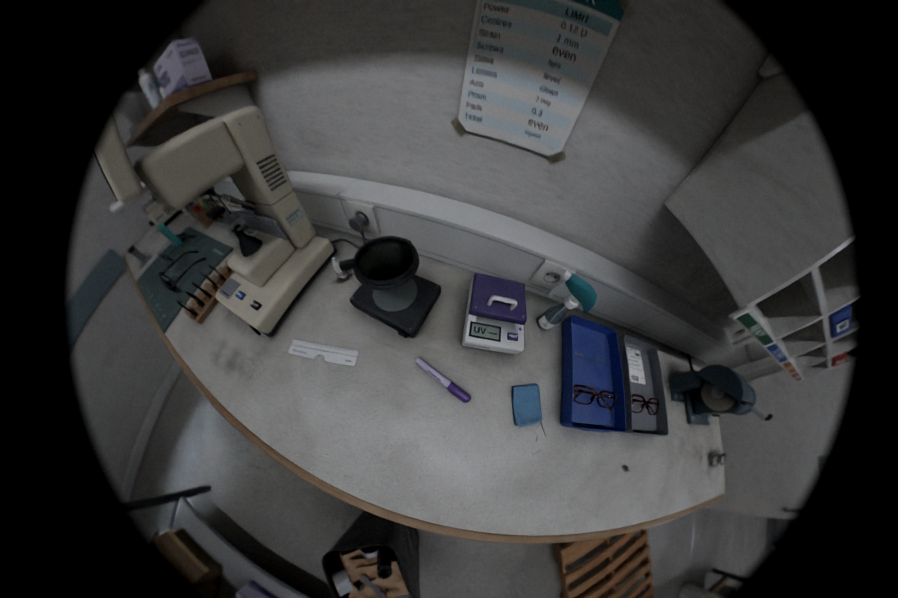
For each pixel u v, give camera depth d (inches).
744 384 7.66
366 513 21.72
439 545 24.25
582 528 7.94
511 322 13.98
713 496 7.65
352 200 14.75
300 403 10.02
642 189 10.22
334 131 12.53
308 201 16.01
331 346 12.58
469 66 7.52
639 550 21.11
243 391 9.06
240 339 10.83
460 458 10.34
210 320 10.61
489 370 13.95
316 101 10.08
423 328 14.87
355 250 17.95
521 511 8.72
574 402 13.20
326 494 25.73
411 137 12.45
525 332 16.27
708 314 15.85
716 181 5.58
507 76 7.60
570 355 14.32
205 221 15.25
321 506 23.97
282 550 15.29
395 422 10.90
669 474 9.94
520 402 12.85
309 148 14.17
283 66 7.01
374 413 10.93
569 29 4.45
